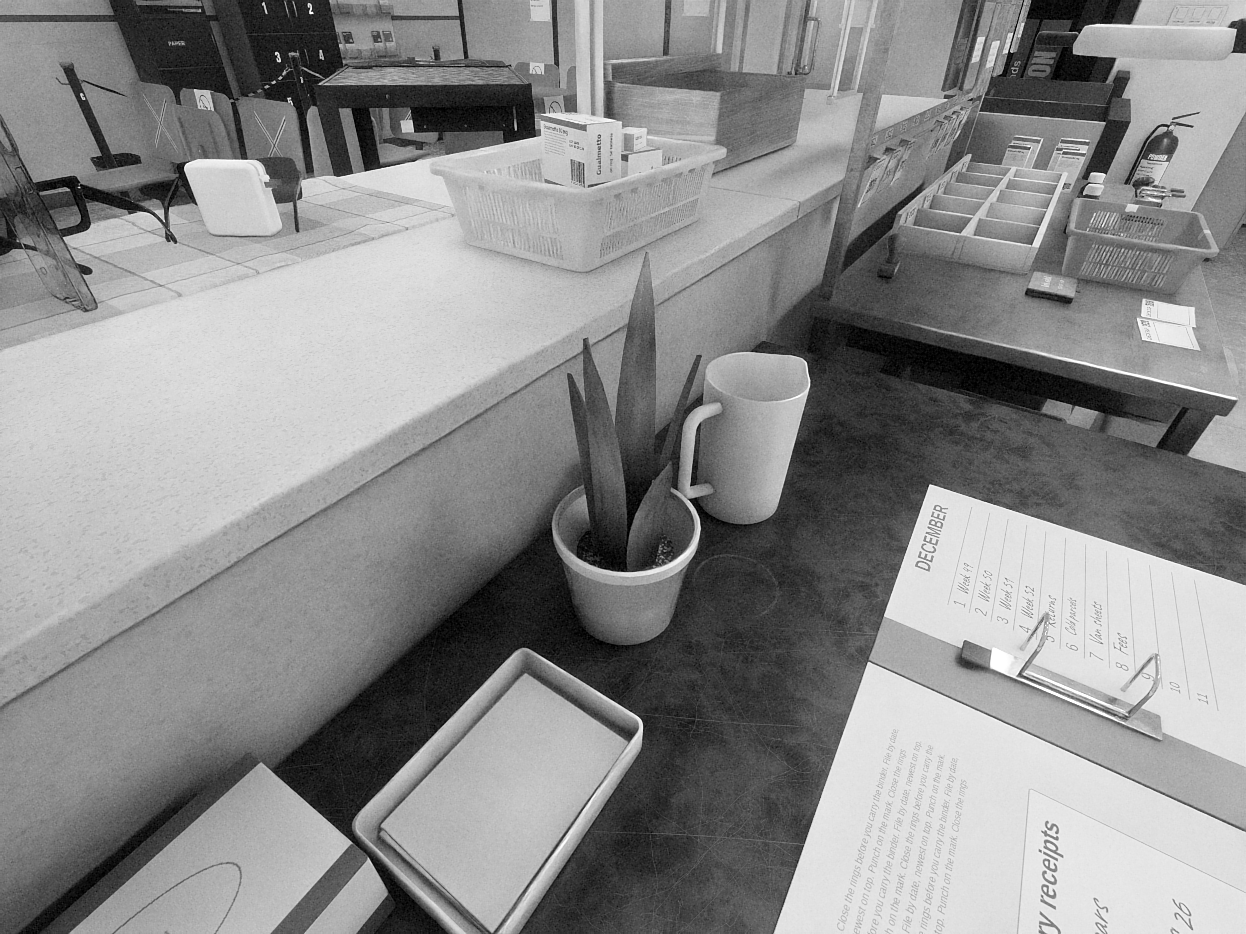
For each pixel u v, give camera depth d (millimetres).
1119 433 1982
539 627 588
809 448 835
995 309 1057
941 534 696
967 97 1635
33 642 276
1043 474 795
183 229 742
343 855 356
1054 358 916
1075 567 658
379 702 522
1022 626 593
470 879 405
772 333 1158
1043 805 459
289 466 375
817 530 703
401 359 490
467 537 585
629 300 605
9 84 4050
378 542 490
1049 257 1289
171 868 350
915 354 1197
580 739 484
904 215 1286
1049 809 457
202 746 418
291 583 433
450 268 661
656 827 446
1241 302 3311
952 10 3700
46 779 340
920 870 423
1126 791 468
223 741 431
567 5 5000
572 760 470
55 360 480
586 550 562
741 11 1293
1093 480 786
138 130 4688
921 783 471
